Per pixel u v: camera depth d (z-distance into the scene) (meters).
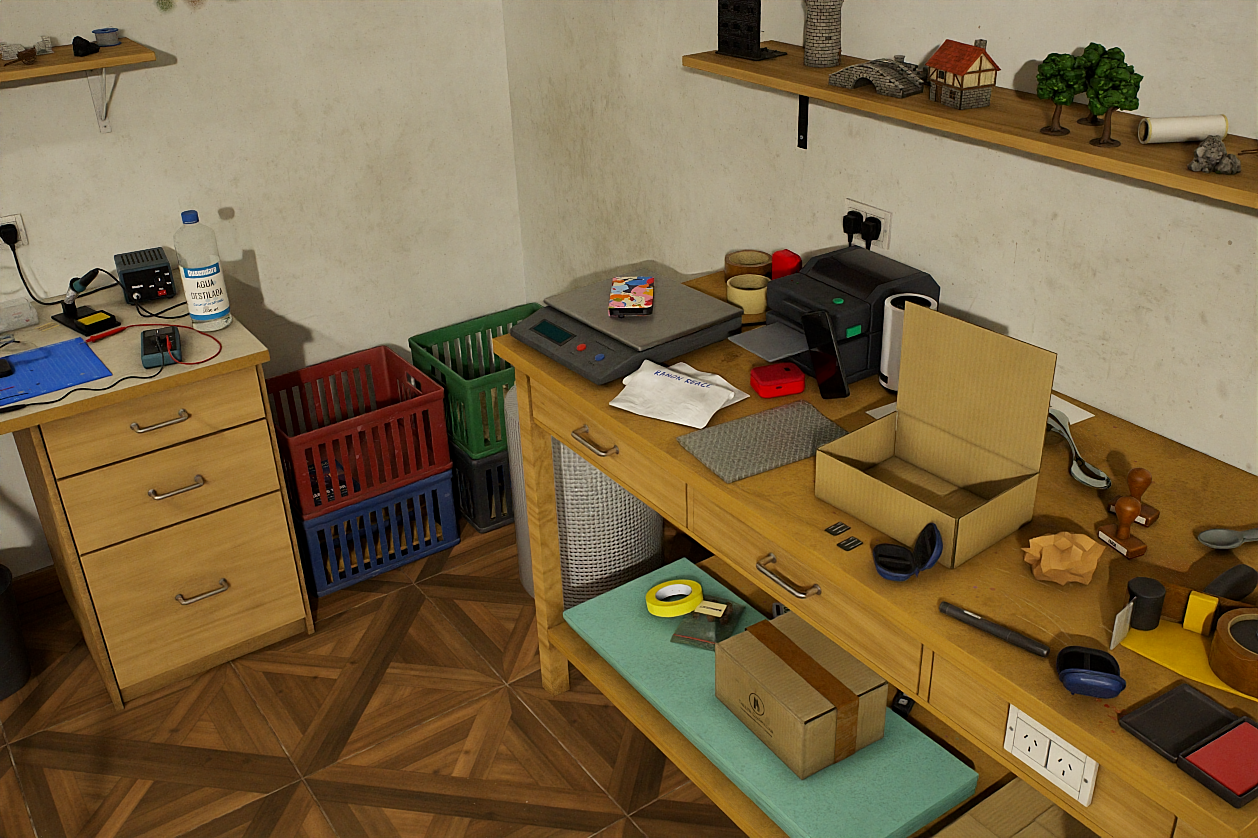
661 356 2.095
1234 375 1.717
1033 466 1.599
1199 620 1.398
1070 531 1.611
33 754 2.504
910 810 1.979
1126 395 1.880
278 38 2.845
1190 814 1.189
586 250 3.156
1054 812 1.988
